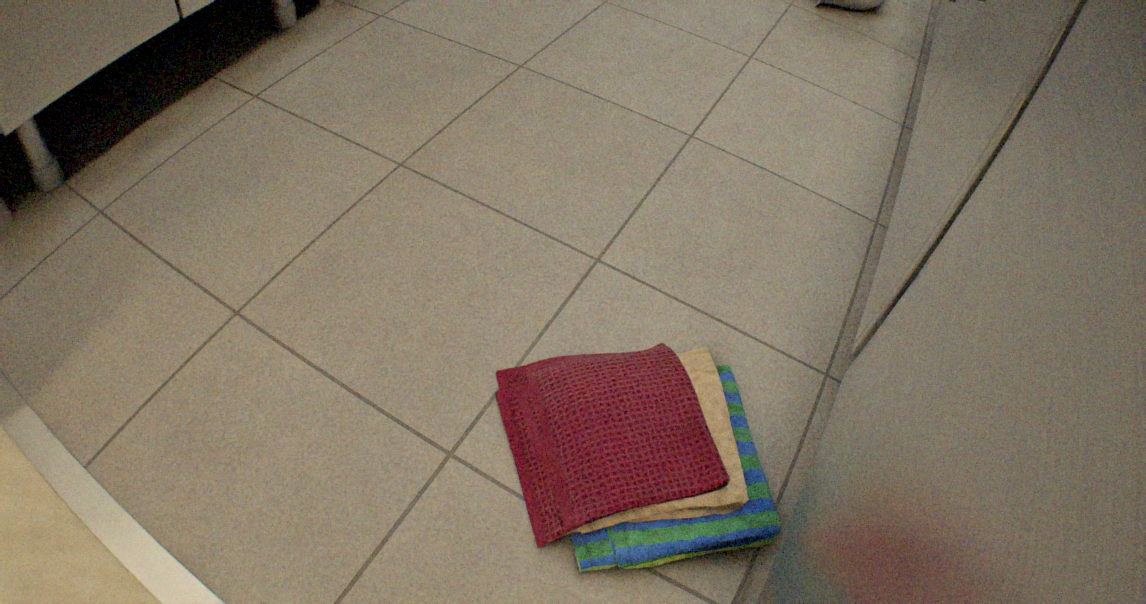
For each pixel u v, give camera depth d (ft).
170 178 2.716
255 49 3.395
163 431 1.991
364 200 2.726
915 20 4.529
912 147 2.685
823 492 1.489
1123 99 0.706
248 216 2.614
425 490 1.990
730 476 1.925
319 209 2.673
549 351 2.353
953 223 1.462
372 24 3.620
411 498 1.968
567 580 1.859
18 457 1.836
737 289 2.617
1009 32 1.567
